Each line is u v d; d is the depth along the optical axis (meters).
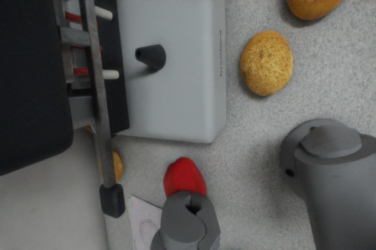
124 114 0.269
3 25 0.077
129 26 0.252
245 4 0.266
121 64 0.261
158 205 0.418
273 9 0.251
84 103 0.225
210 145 0.331
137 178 0.434
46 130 0.093
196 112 0.227
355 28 0.217
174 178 0.299
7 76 0.079
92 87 0.132
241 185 0.317
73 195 0.449
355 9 0.214
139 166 0.424
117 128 0.258
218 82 0.239
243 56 0.257
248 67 0.249
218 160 0.329
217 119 0.240
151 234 0.440
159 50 0.224
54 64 0.096
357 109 0.229
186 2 0.209
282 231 0.298
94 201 0.504
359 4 0.212
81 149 0.465
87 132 0.479
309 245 0.283
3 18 0.077
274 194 0.294
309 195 0.162
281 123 0.271
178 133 0.245
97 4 0.223
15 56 0.081
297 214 0.283
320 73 0.239
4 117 0.078
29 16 0.086
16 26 0.081
